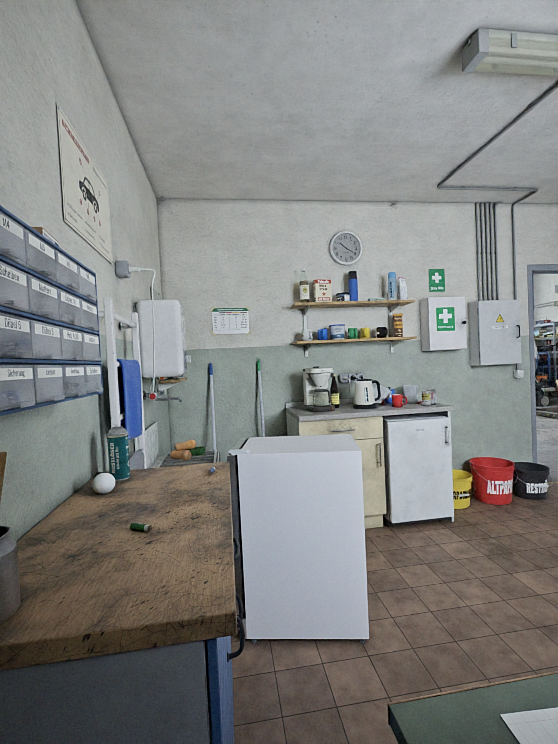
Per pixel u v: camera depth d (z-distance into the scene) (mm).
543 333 9805
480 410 3402
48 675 508
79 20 1389
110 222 1652
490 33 1549
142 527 816
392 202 3206
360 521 1628
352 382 3222
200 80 1760
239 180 2728
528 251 3437
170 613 542
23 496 848
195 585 608
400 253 3257
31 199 955
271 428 3130
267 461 1647
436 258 3308
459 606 1862
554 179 2963
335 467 1627
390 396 3075
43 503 936
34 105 998
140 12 1411
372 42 1593
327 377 2776
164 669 530
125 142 2007
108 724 520
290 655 1603
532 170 2795
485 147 2405
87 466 1234
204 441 3051
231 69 1704
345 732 1260
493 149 2480
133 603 569
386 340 3108
